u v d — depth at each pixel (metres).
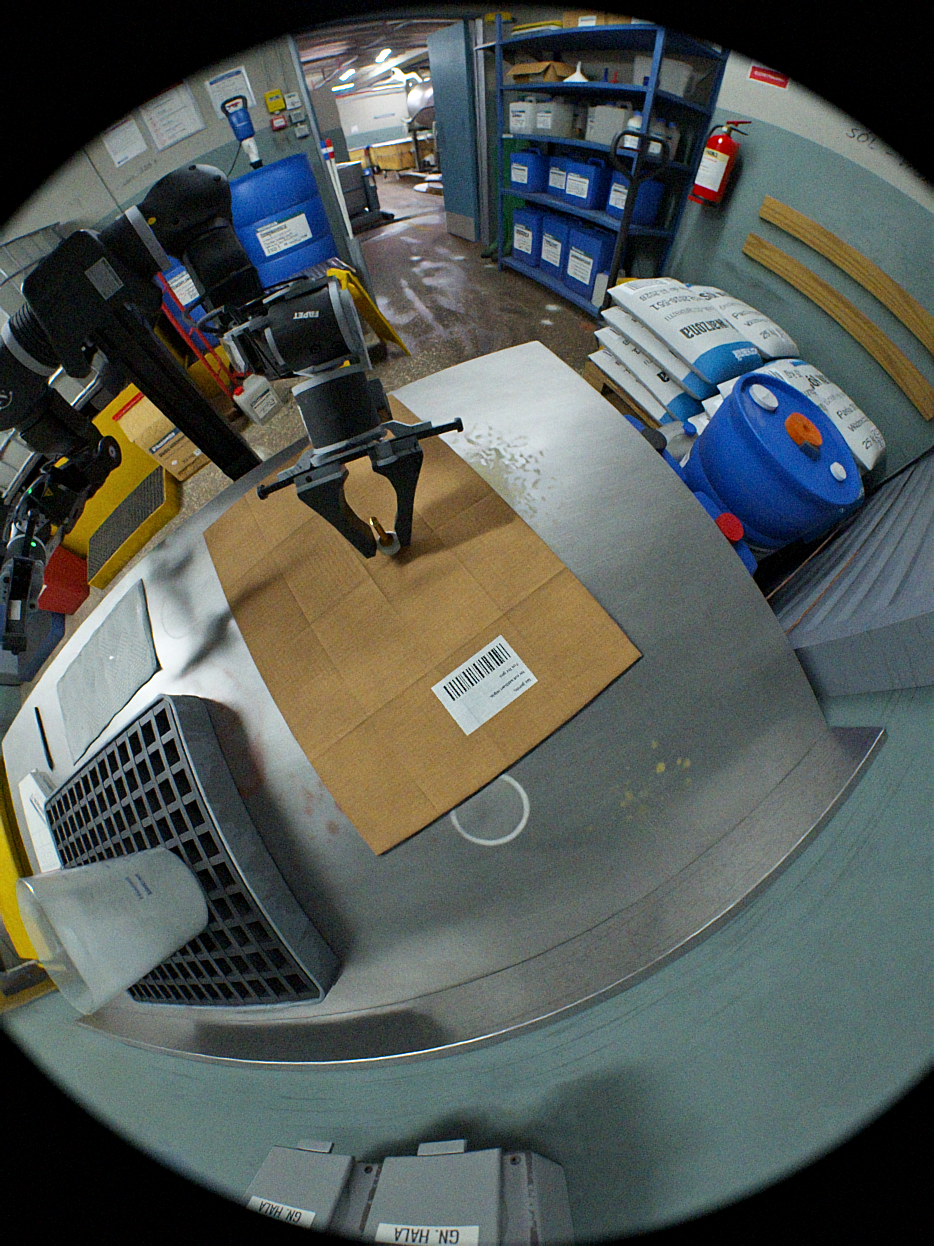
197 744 0.249
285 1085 0.108
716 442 0.632
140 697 0.294
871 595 0.344
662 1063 0.084
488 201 1.512
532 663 0.290
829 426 0.535
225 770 0.267
